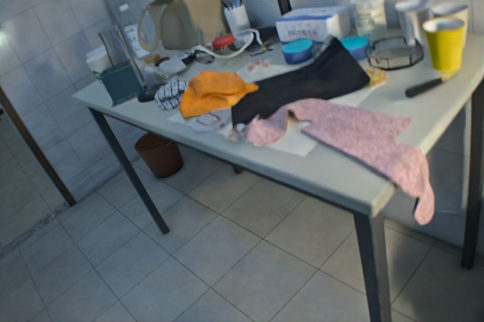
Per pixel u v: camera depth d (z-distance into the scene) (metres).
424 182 0.558
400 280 1.222
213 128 0.774
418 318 1.092
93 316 1.539
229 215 1.790
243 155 0.680
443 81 0.647
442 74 0.683
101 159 2.402
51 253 2.008
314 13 0.976
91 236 2.015
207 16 1.276
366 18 0.850
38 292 1.774
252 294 1.387
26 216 2.450
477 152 0.894
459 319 1.036
